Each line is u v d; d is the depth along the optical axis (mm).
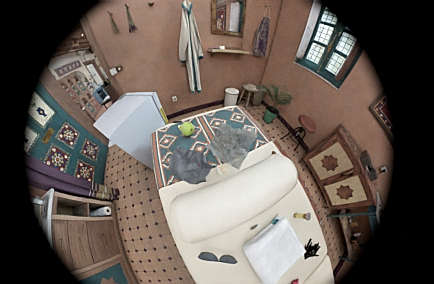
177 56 830
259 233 259
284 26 493
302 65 749
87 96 1604
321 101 720
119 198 915
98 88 2155
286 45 706
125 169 1138
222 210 243
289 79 1033
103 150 1182
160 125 743
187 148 469
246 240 260
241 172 352
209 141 488
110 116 460
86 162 759
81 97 1330
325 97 639
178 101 1416
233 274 184
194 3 312
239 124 549
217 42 806
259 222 293
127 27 297
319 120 855
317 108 820
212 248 251
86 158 769
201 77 1212
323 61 431
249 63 1196
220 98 1701
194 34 595
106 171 1102
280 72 1107
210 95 1563
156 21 382
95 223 422
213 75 1245
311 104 888
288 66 915
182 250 244
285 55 836
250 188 274
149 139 673
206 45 814
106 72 533
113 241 491
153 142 490
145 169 1148
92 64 1749
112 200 864
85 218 345
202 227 223
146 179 1078
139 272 438
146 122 588
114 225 672
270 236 218
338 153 525
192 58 848
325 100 657
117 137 406
